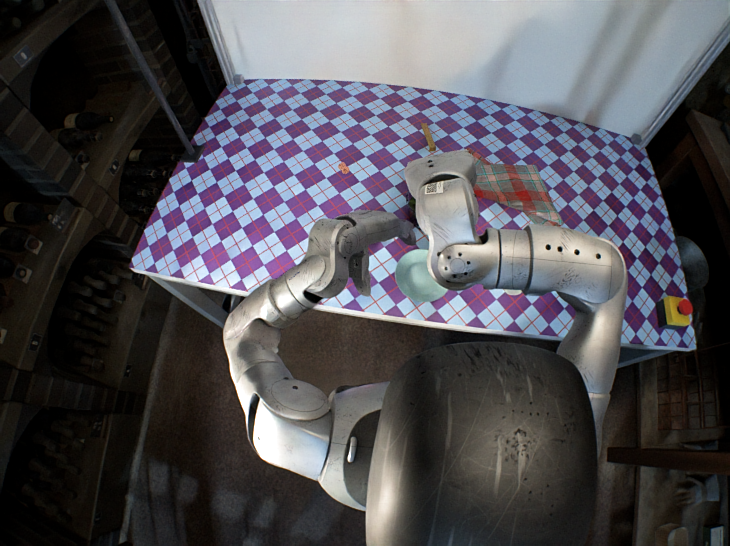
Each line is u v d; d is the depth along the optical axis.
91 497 0.911
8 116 0.554
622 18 0.608
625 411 1.266
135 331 1.226
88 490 0.921
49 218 0.825
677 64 0.653
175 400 1.308
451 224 0.296
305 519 1.118
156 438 1.228
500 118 0.939
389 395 0.153
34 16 0.611
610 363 0.262
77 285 1.023
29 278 0.777
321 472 0.288
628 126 0.903
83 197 0.881
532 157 0.873
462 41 0.809
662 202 0.824
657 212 0.807
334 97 0.970
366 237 0.471
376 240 0.495
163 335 1.434
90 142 1.023
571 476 0.100
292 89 0.994
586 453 0.109
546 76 0.842
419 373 0.144
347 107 0.948
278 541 1.072
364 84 0.998
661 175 1.100
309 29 0.840
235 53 0.930
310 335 1.451
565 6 0.635
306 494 1.165
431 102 0.961
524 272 0.291
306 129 0.909
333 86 0.995
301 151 0.872
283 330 1.459
